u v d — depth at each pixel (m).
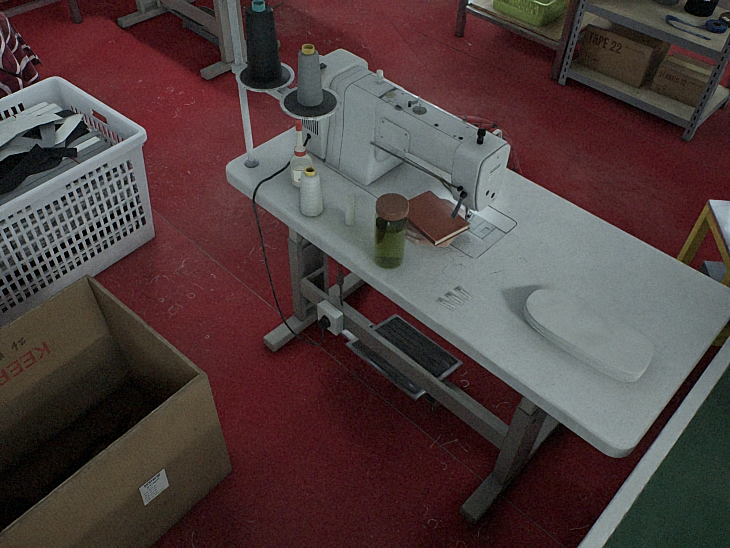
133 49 3.644
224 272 2.513
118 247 2.503
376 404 2.132
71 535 1.489
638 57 3.224
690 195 2.900
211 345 2.276
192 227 2.679
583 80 3.401
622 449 1.209
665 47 3.279
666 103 3.224
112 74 3.461
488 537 1.847
